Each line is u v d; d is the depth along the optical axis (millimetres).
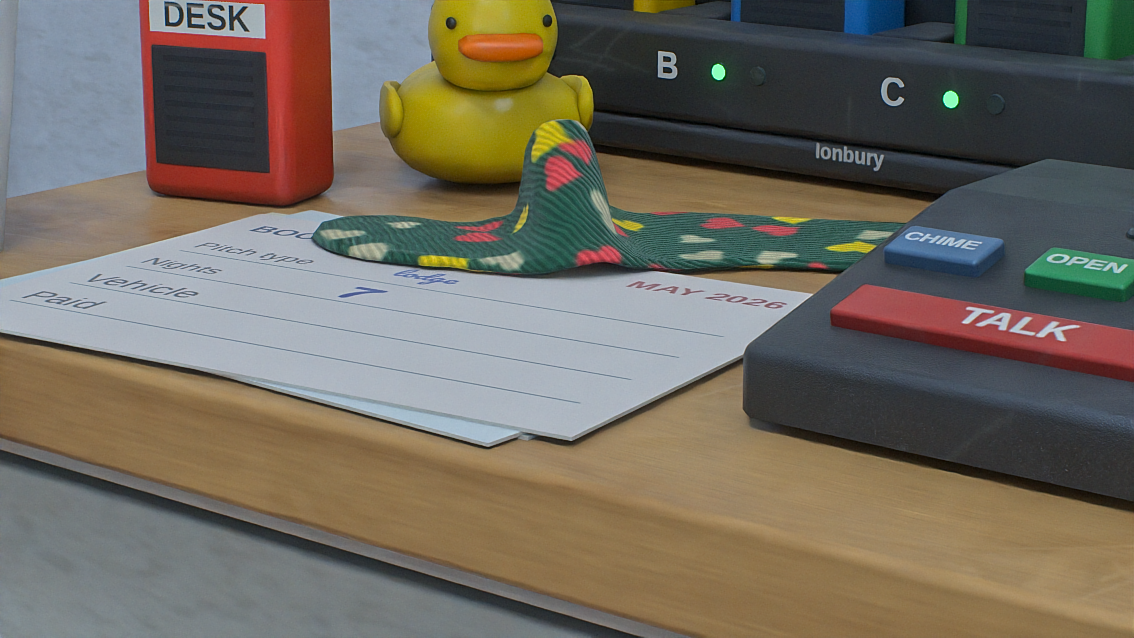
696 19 878
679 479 532
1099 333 535
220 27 792
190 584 665
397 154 831
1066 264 567
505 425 562
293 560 637
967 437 531
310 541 642
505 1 795
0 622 722
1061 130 774
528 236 714
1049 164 659
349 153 895
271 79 789
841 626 493
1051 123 775
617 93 880
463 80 804
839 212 797
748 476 534
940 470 538
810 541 495
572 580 536
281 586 642
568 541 535
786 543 498
